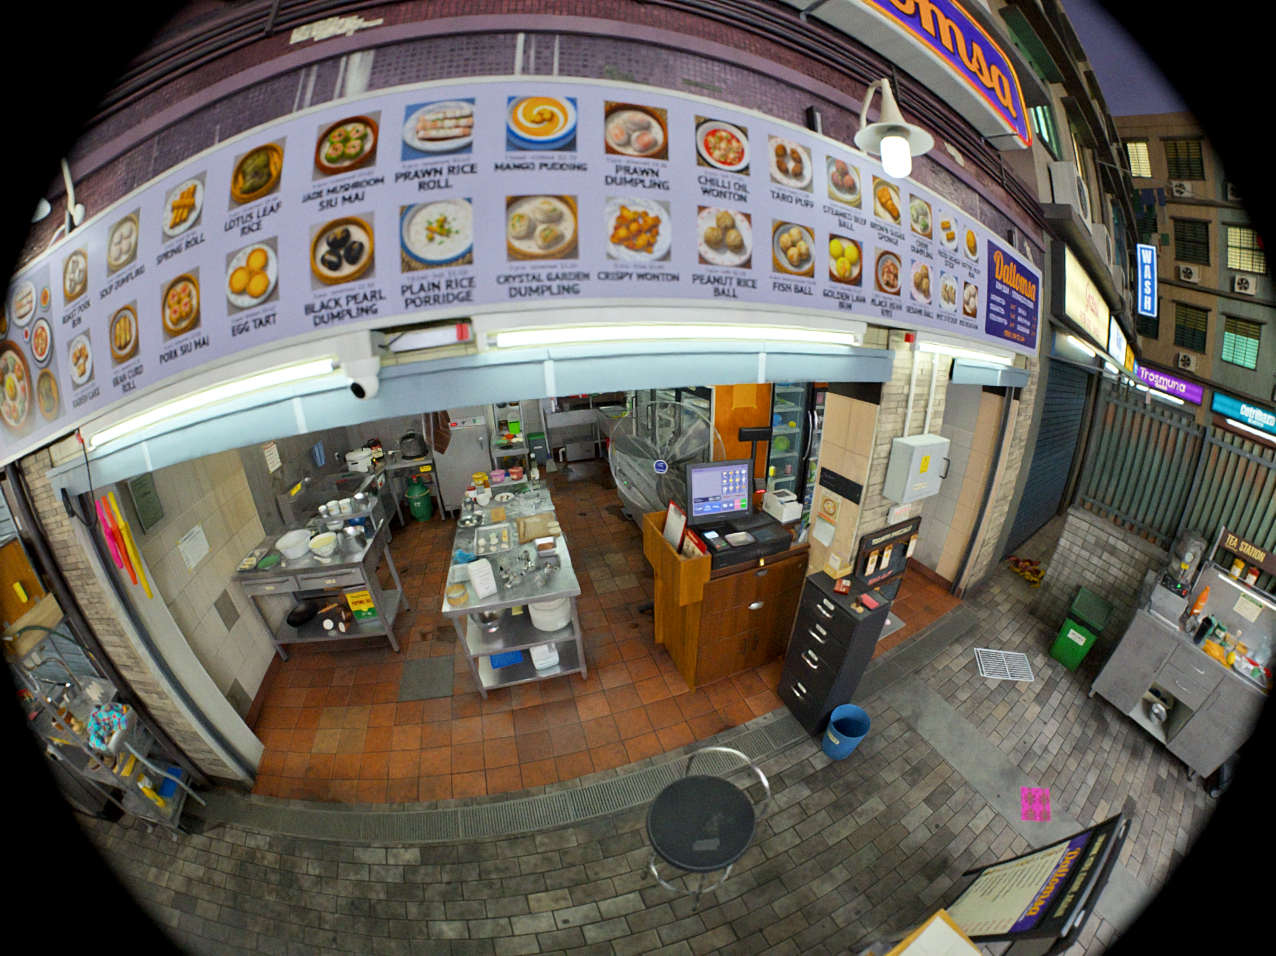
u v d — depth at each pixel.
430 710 2.104
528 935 0.917
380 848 1.168
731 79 0.884
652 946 0.903
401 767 1.673
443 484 4.452
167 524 1.250
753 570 2.054
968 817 1.151
